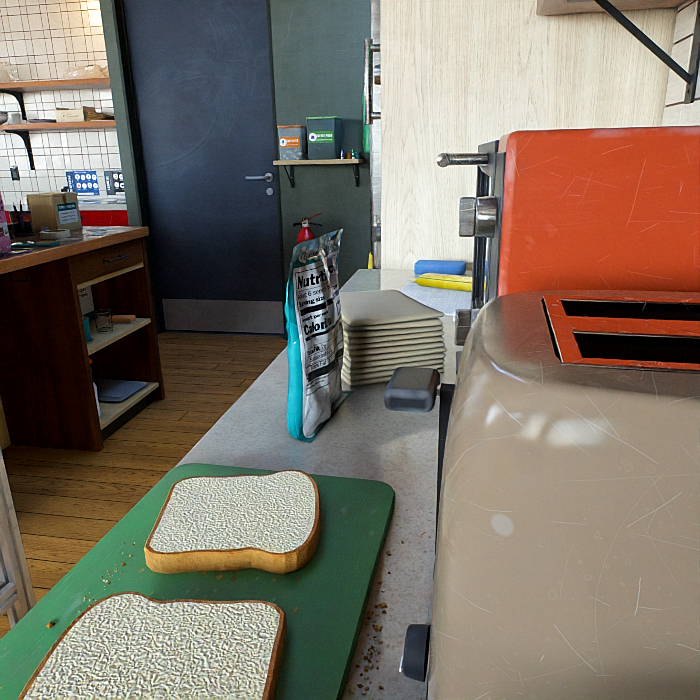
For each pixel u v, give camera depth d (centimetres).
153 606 33.3
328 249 60.9
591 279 37.3
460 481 21.3
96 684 28.5
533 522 19.4
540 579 19.8
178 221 394.3
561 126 125.0
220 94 363.8
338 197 362.1
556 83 122.7
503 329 24.3
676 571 18.2
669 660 19.1
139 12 357.6
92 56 451.8
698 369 19.2
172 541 38.6
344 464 52.9
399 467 52.2
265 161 371.4
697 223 35.2
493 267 42.1
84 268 236.1
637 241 36.1
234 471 49.9
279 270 391.9
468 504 21.1
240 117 365.8
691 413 17.2
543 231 36.8
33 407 250.4
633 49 118.4
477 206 39.9
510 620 20.8
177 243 399.3
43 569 179.8
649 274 36.6
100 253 246.1
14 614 144.9
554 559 19.4
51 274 229.0
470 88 126.0
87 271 238.1
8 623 159.1
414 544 41.9
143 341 293.7
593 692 20.2
